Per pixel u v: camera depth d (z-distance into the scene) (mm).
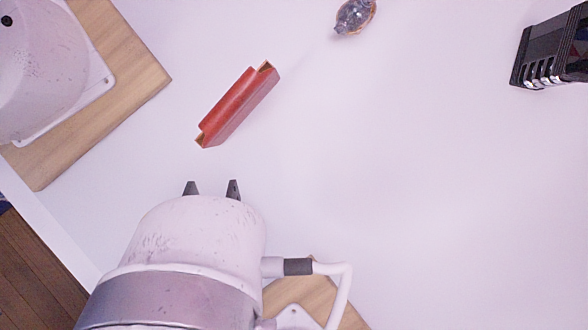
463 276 338
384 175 327
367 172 327
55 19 266
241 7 310
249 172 330
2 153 321
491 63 310
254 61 316
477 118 317
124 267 123
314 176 329
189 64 318
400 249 336
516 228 330
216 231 151
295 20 310
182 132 327
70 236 344
